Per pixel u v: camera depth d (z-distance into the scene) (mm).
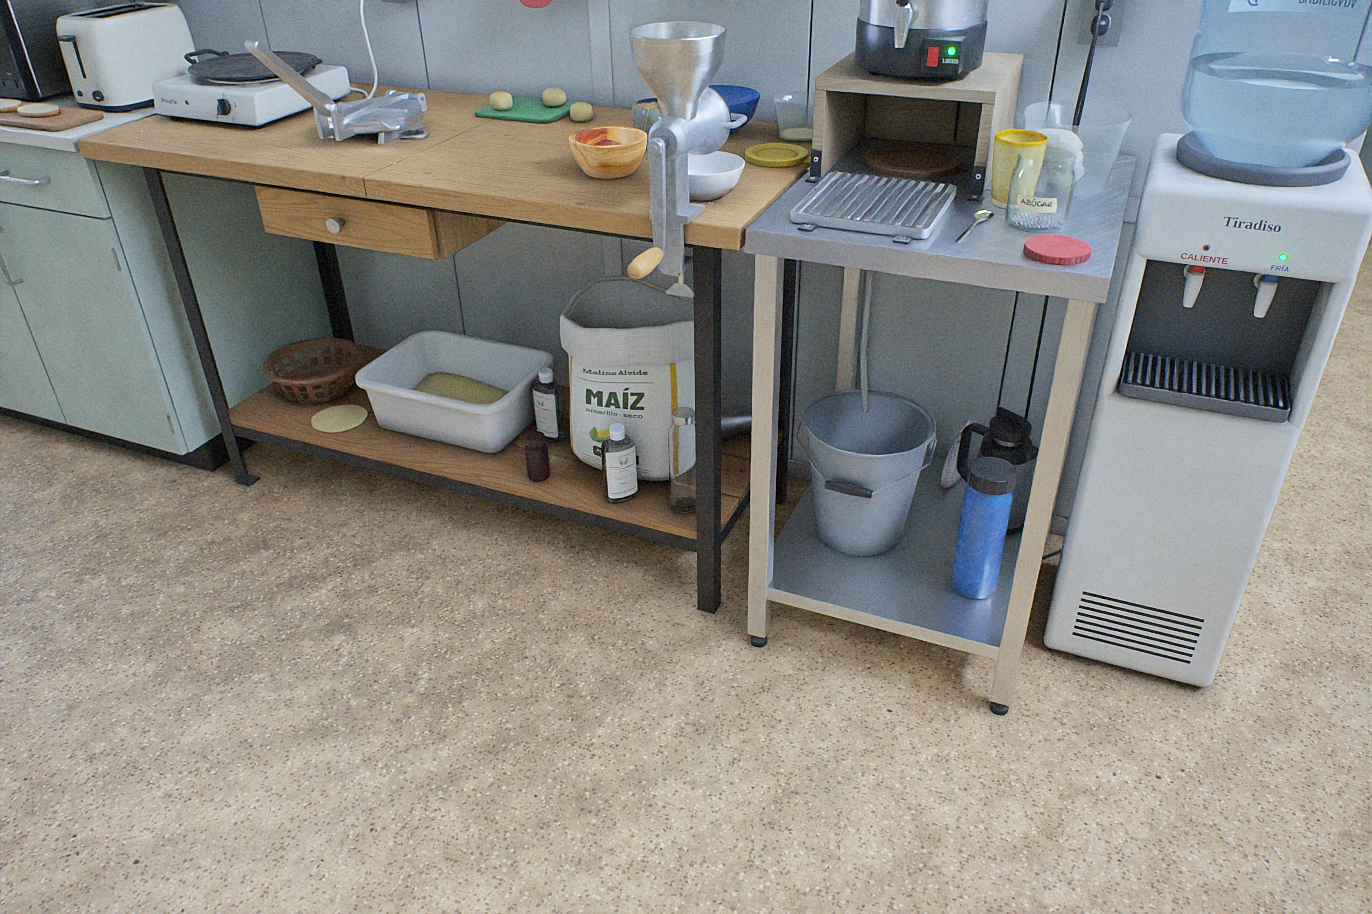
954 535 2113
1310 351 1573
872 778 1789
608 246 2468
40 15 2322
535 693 1972
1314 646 2050
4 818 1744
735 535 2390
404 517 2470
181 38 2364
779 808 1738
